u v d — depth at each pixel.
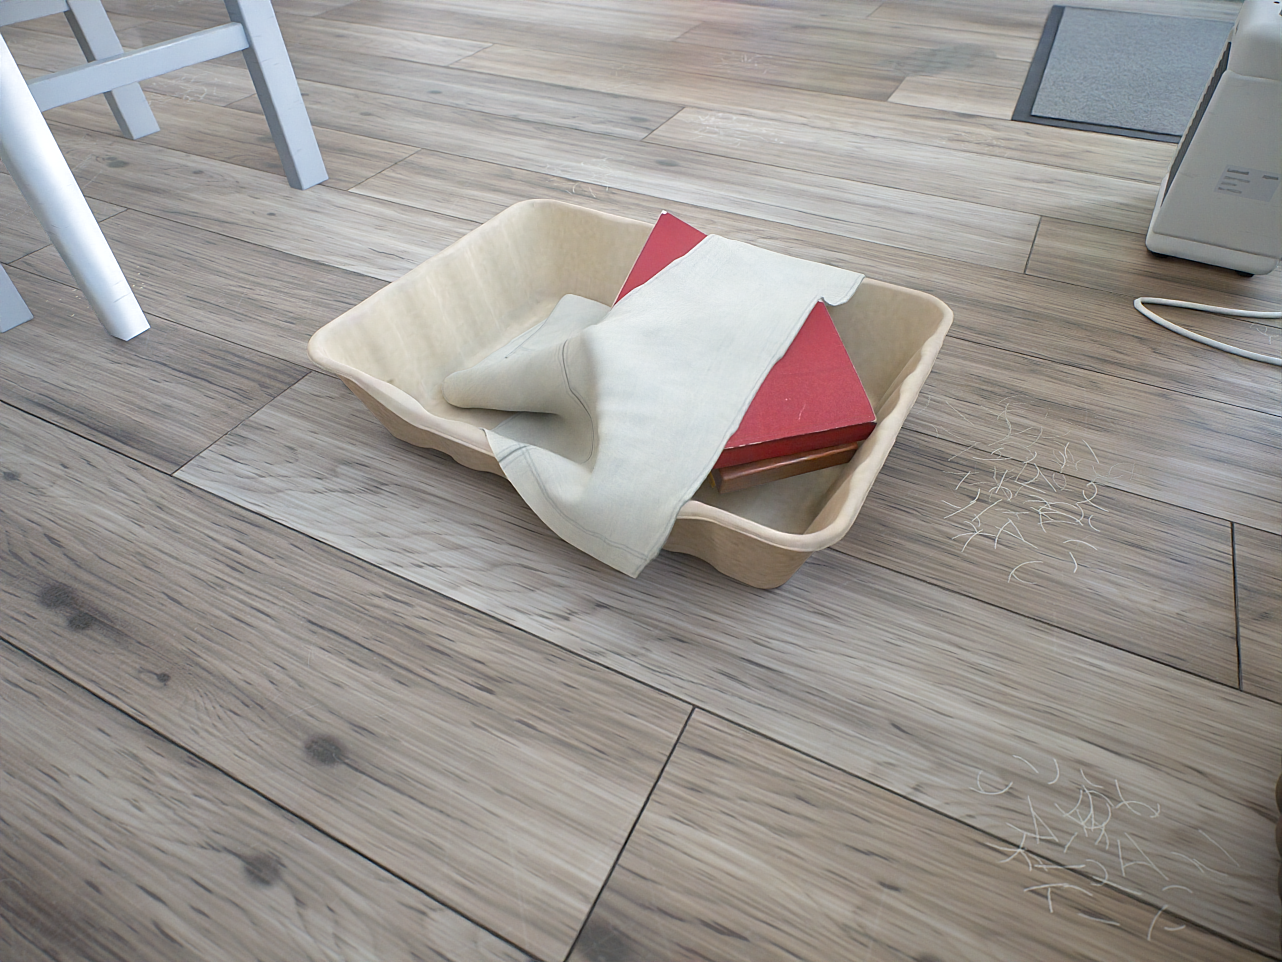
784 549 0.468
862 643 0.510
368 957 0.381
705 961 0.379
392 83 1.332
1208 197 0.808
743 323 0.553
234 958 0.381
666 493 0.488
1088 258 0.879
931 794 0.438
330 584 0.548
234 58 1.442
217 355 0.751
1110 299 0.815
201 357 0.749
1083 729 0.465
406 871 0.410
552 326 0.767
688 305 0.580
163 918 0.394
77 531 0.586
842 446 0.550
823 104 1.244
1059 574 0.551
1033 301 0.813
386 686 0.489
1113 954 0.380
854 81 1.325
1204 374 0.720
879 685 0.488
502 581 0.549
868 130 1.162
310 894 0.402
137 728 0.469
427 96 1.283
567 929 0.389
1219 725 0.467
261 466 0.637
